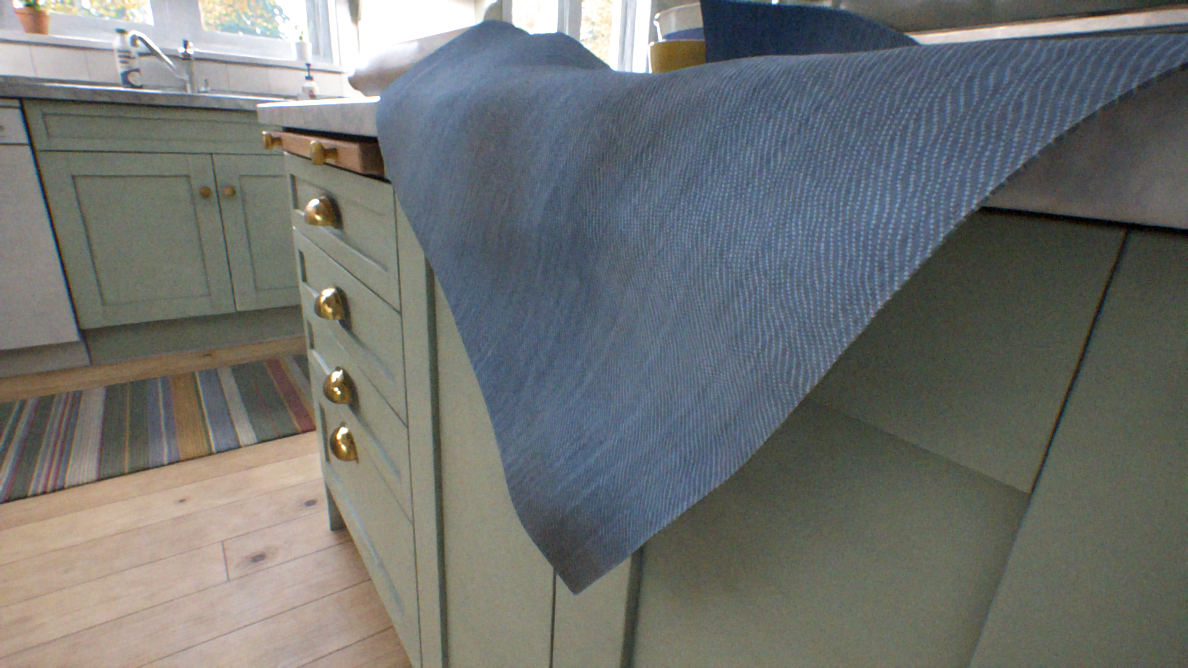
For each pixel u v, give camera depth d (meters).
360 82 0.590
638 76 0.206
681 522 0.280
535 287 0.272
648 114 0.190
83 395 1.768
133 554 1.153
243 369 2.006
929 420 0.168
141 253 1.932
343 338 0.814
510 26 0.409
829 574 0.214
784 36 0.353
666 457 0.206
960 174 0.109
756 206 0.152
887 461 0.189
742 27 0.360
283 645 0.970
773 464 0.228
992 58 0.117
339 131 0.548
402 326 0.581
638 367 0.218
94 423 1.614
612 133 0.202
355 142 0.559
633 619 0.326
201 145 1.930
